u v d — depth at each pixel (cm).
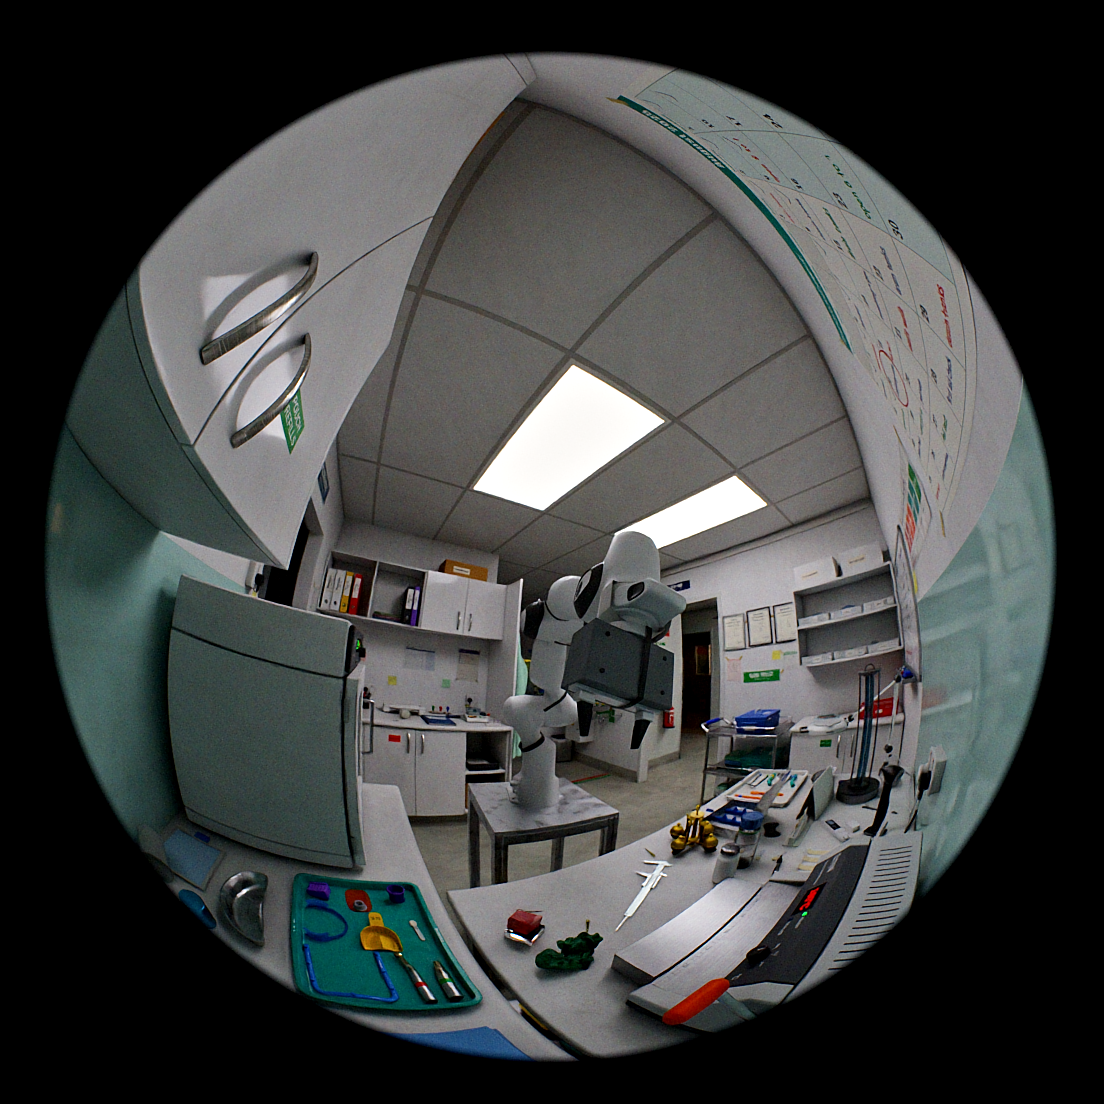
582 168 35.4
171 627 29.1
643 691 33.6
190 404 8.6
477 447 161.9
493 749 234.5
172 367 5.3
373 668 229.0
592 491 200.3
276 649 39.8
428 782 175.5
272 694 36.9
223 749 26.6
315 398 32.1
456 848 142.0
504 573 384.9
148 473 10.8
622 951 16.9
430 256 62.6
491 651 283.6
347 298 25.1
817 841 32.2
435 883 98.3
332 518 198.1
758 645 225.0
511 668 240.5
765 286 60.0
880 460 66.8
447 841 149.0
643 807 219.8
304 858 26.2
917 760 31.3
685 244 55.2
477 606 263.3
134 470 9.4
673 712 359.0
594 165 34.0
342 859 30.8
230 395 13.0
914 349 11.3
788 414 113.0
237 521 22.1
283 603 246.2
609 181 38.9
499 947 20.1
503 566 358.5
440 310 84.0
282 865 21.5
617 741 334.4
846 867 12.1
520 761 369.4
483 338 97.6
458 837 157.5
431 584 247.2
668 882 37.5
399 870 37.0
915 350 11.2
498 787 94.5
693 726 577.0
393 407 129.7
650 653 37.4
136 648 16.2
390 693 230.3
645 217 49.1
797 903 12.3
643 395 121.1
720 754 221.0
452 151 14.5
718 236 48.9
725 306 73.2
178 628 27.6
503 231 57.0
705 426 133.7
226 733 28.3
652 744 345.2
